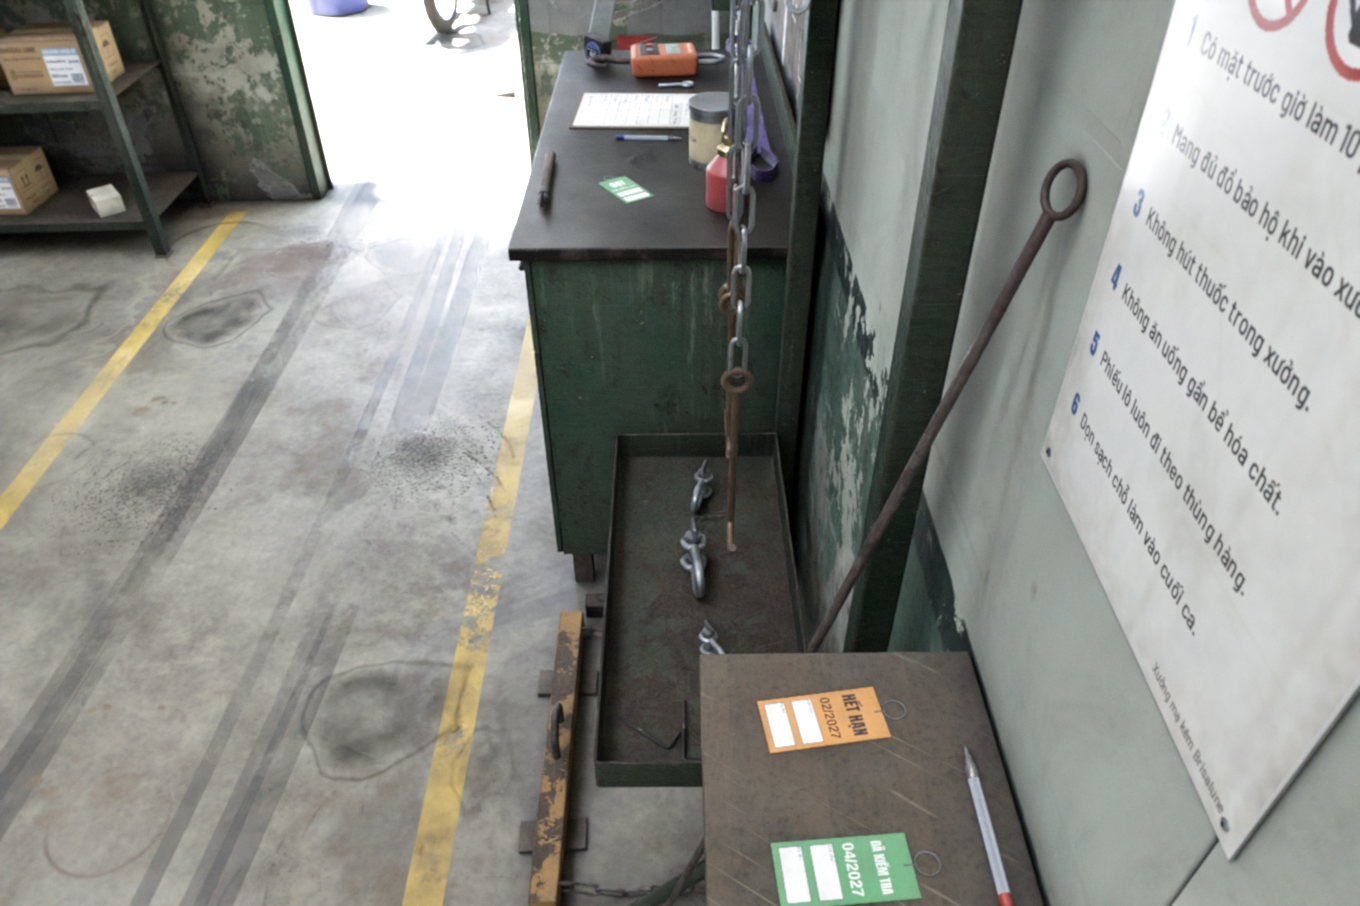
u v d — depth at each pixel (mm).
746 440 1780
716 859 686
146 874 1650
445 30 5539
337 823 1728
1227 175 430
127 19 3377
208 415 2703
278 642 2058
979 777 727
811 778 737
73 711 1918
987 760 747
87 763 1824
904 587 1077
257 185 3791
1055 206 639
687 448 1792
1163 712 493
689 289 1693
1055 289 641
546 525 2338
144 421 2684
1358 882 350
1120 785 548
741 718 780
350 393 2779
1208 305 449
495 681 1975
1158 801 504
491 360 2905
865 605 979
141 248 3522
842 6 1428
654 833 1710
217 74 3508
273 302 3194
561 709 1784
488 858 1675
